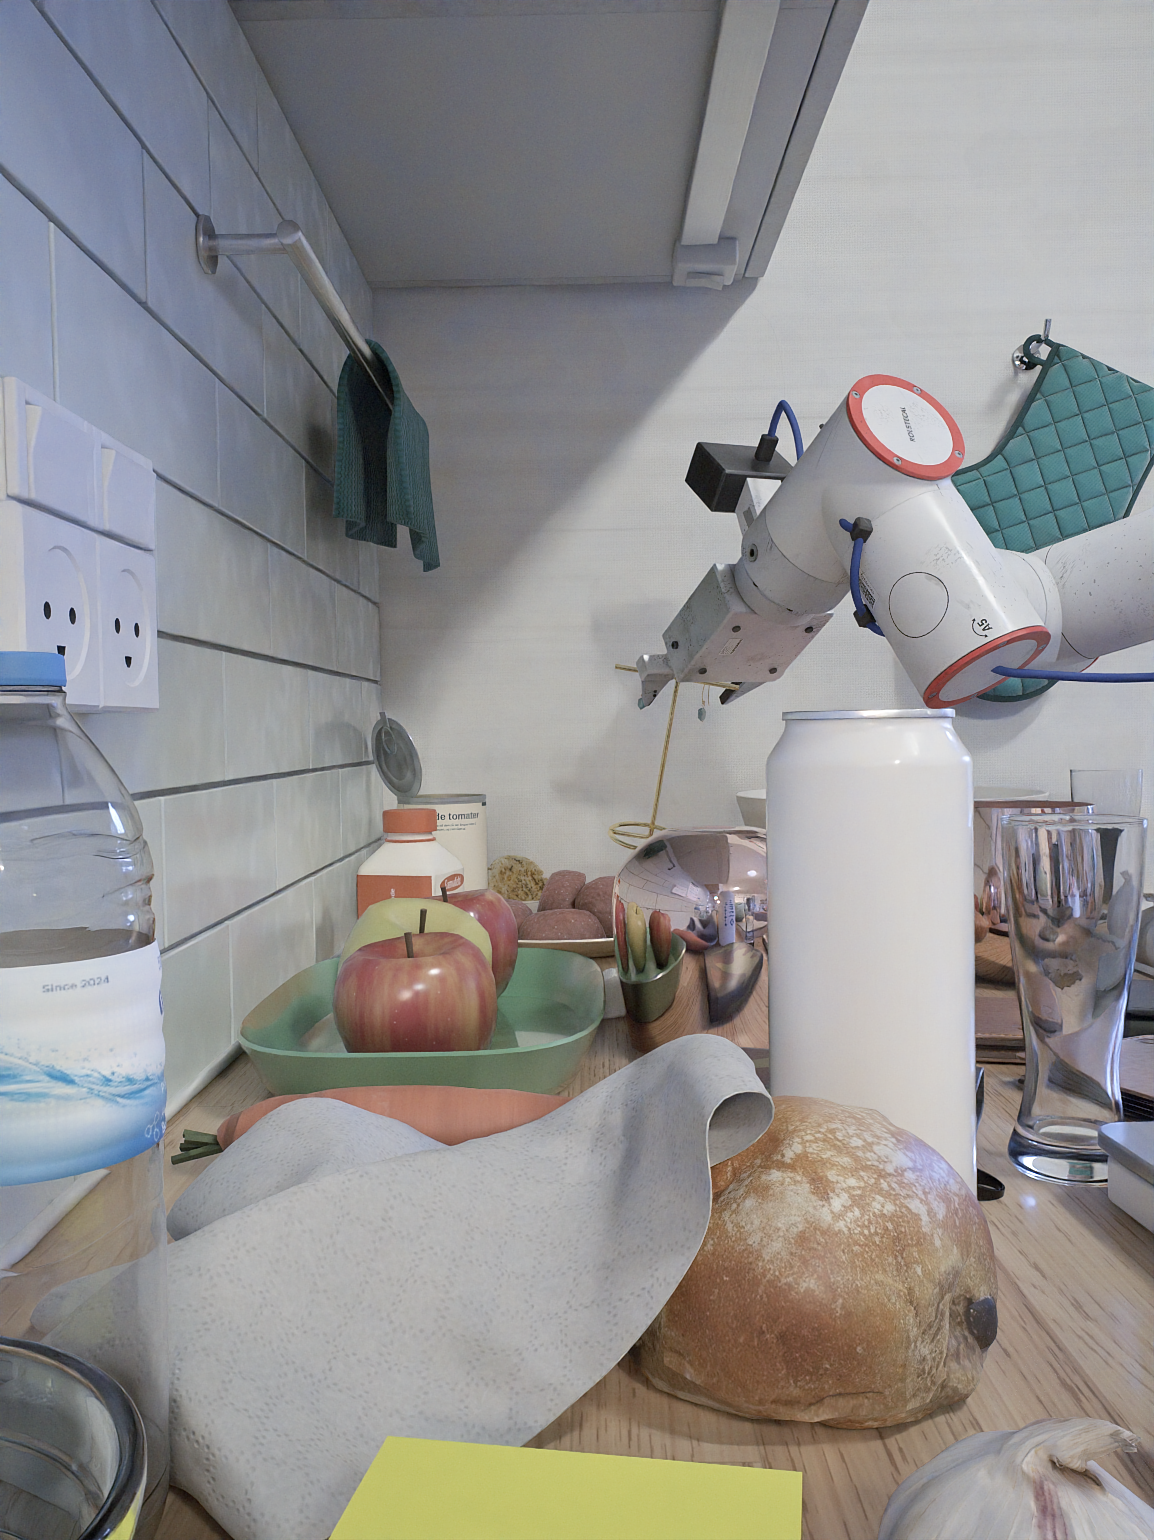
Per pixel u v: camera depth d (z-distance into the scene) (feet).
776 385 3.777
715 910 2.036
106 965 0.788
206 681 2.069
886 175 3.754
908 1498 0.728
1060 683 3.795
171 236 1.934
